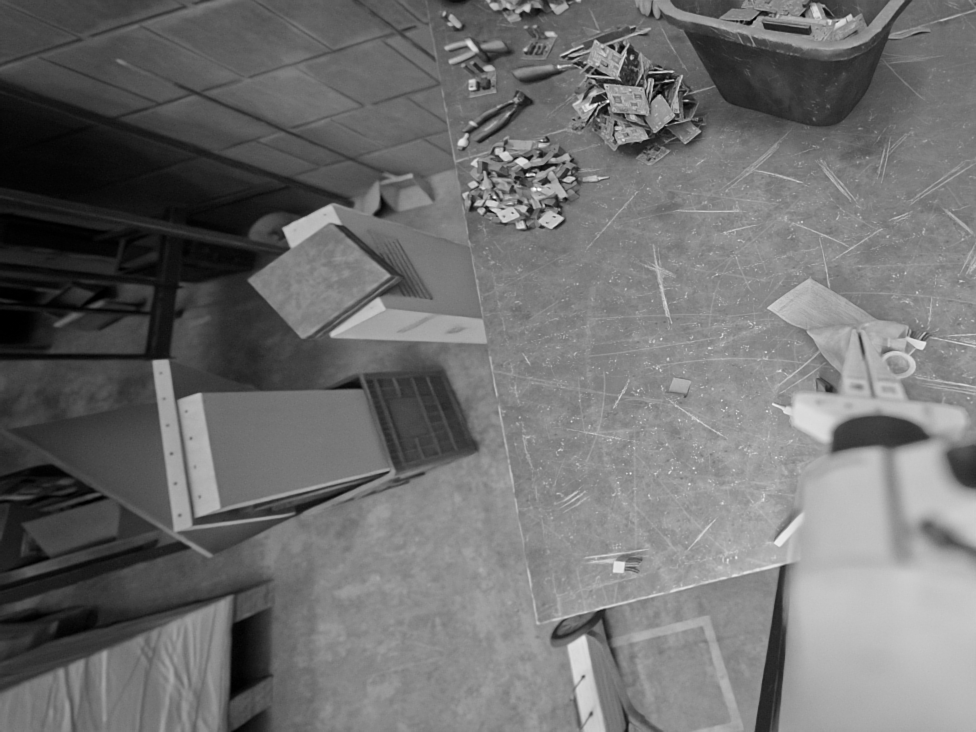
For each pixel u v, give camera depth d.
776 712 0.615
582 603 0.420
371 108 1.387
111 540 1.164
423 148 1.625
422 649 1.200
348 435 1.063
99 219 1.085
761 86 0.521
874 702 0.065
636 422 0.473
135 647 1.040
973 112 0.552
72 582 0.819
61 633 1.304
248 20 1.041
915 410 0.186
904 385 0.450
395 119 1.456
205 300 1.723
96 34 0.990
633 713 0.910
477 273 0.566
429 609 1.233
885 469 0.113
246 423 0.882
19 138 1.182
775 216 0.538
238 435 0.855
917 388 0.448
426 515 1.324
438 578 1.258
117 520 1.159
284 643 1.252
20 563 1.168
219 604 1.193
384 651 1.211
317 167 1.580
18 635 1.205
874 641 0.075
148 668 1.045
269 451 0.886
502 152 0.584
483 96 0.677
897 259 0.498
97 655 0.990
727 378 0.477
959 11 0.611
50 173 1.314
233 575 1.337
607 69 0.490
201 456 0.794
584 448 0.471
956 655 0.069
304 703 1.193
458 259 1.115
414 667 1.188
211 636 1.156
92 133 1.222
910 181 0.530
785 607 0.862
